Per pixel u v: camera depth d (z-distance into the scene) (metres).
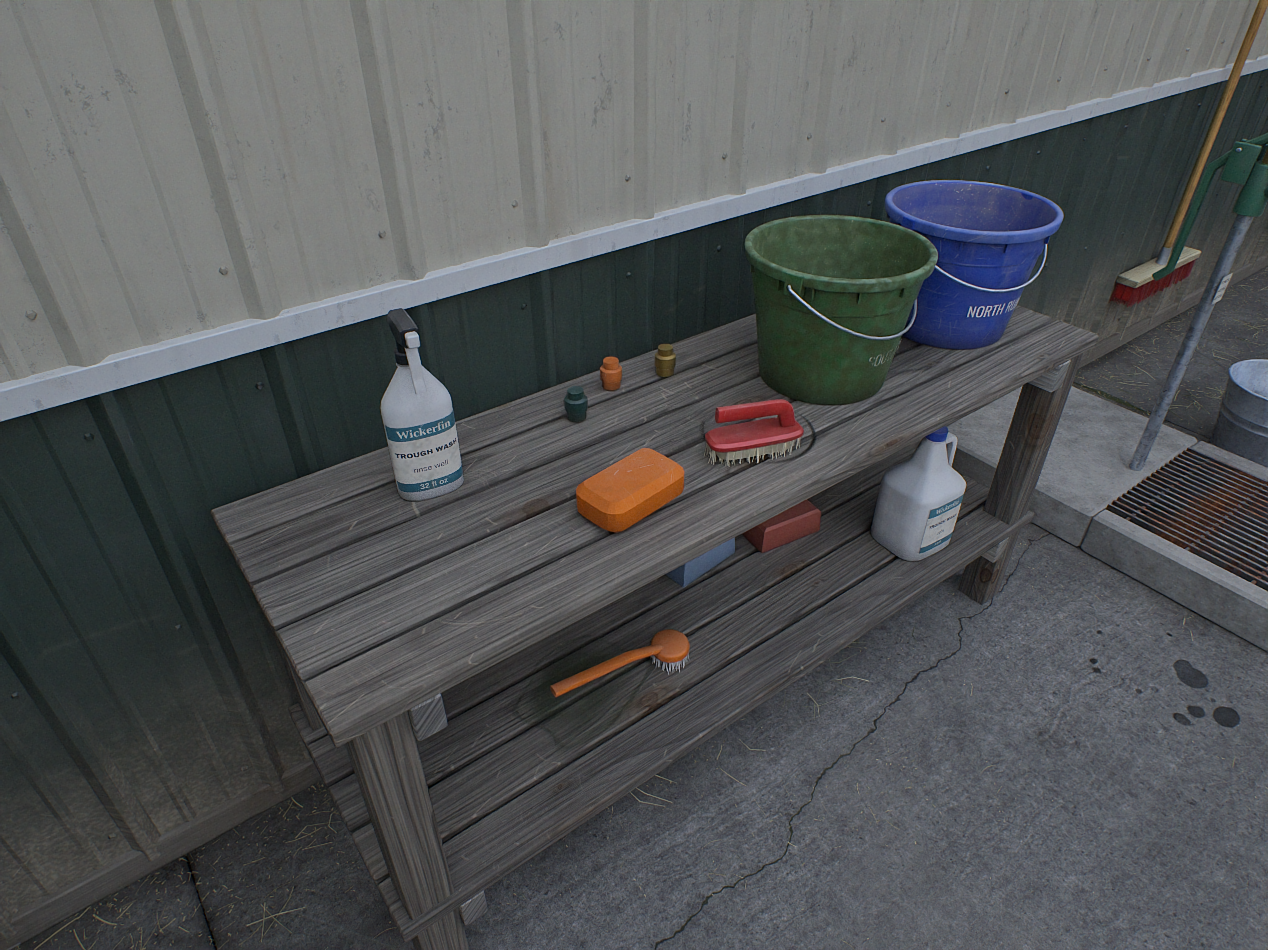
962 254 1.483
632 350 1.653
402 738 0.993
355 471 1.306
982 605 2.056
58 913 1.443
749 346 1.639
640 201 1.478
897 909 1.455
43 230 0.967
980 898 1.469
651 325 1.625
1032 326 1.700
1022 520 1.916
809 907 1.459
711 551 1.757
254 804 1.600
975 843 1.552
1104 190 2.533
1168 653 1.924
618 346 1.625
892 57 1.702
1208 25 2.396
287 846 1.560
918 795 1.634
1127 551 2.108
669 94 1.417
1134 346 3.167
